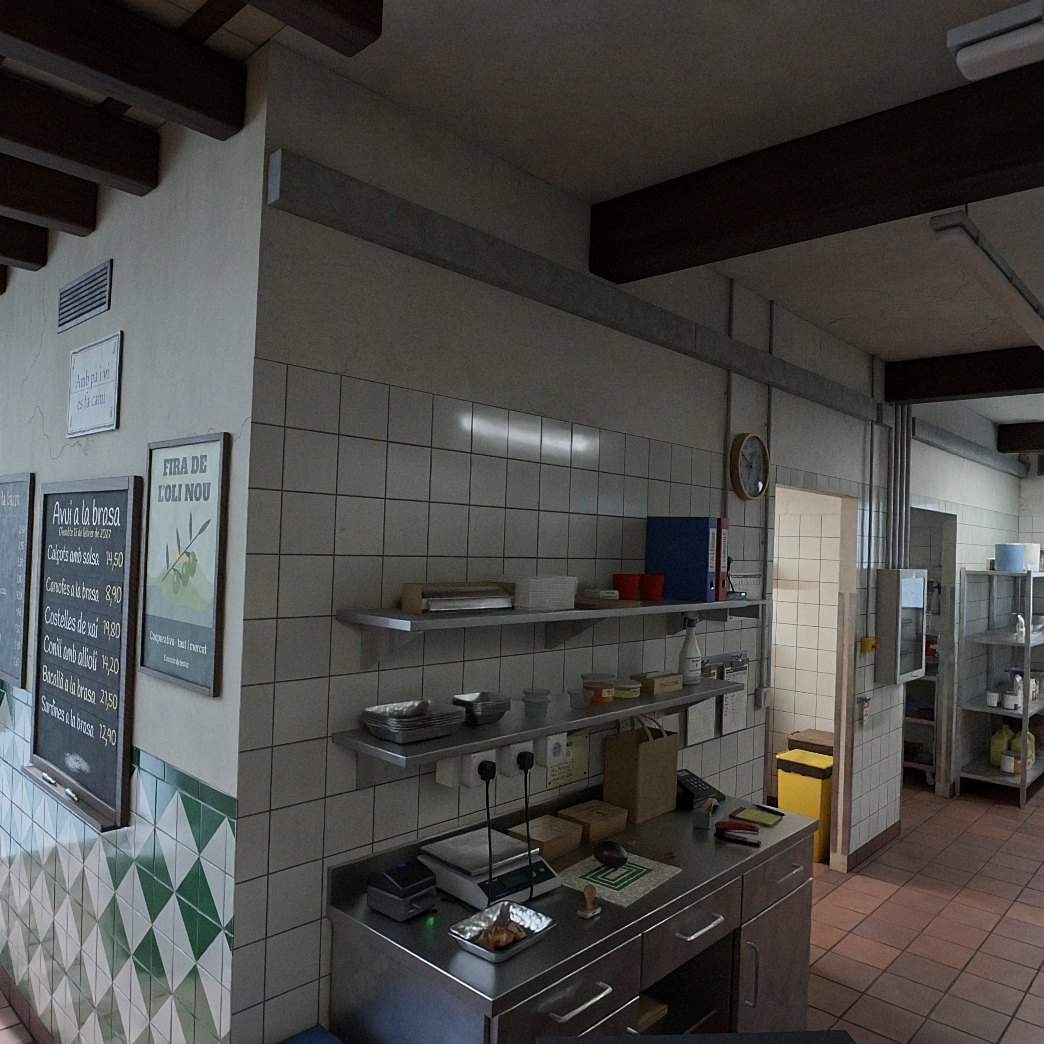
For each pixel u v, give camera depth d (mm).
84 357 2631
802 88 2009
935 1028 3049
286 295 1922
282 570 1923
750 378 3610
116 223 2515
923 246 3014
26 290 3171
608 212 2703
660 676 2777
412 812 2222
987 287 2498
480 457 2398
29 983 2841
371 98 2094
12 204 2455
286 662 1934
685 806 2871
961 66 1372
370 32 1547
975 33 1344
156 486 2190
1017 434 6856
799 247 3078
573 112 2168
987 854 4881
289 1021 1945
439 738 2007
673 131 2248
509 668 2500
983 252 2280
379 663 2137
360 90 2068
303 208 1891
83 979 2474
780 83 1992
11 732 3076
